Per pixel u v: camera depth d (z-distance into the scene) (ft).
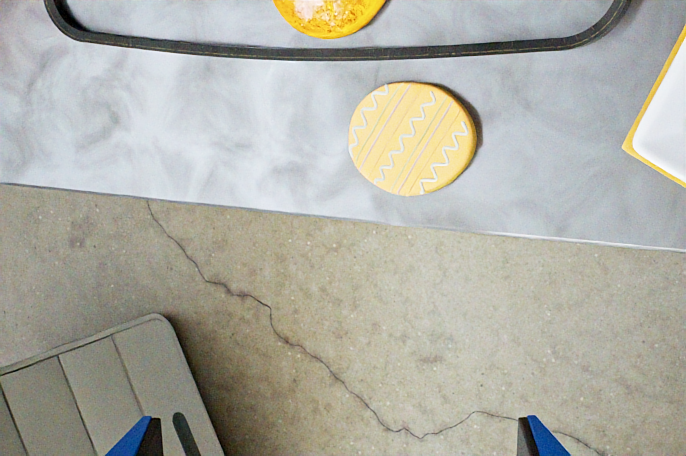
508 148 2.296
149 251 6.488
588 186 2.232
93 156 2.778
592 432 5.434
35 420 5.265
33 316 6.989
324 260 5.973
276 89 2.518
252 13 2.521
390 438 5.938
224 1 2.549
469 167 2.339
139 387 5.995
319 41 2.455
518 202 2.301
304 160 2.509
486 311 5.602
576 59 2.210
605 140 2.205
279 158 2.537
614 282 5.294
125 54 2.694
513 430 5.619
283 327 6.142
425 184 2.358
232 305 6.274
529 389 5.553
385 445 5.957
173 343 6.376
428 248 5.698
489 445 5.688
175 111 2.648
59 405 5.441
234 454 6.412
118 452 0.693
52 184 2.853
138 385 5.994
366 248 5.853
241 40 2.542
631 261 5.245
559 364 5.467
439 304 5.710
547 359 5.491
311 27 2.422
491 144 2.311
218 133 2.601
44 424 5.306
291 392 6.177
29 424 5.222
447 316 5.699
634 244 2.205
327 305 6.001
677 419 5.237
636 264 5.236
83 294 6.766
